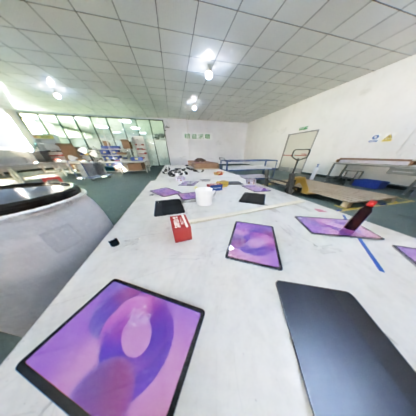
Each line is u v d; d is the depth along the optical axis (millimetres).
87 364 197
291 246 454
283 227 571
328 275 346
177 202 851
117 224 599
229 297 294
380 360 200
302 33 2323
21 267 356
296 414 162
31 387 181
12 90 4368
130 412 161
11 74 3492
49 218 392
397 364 197
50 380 183
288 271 358
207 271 359
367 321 247
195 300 288
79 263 467
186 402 170
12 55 2820
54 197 408
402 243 468
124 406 164
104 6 1887
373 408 163
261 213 705
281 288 307
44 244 381
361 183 3534
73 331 233
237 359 205
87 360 201
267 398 173
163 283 326
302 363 198
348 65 3177
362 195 2487
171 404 166
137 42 2500
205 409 165
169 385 179
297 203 834
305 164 5568
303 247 449
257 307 275
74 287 317
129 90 4393
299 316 255
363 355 205
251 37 2400
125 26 2186
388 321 251
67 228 428
